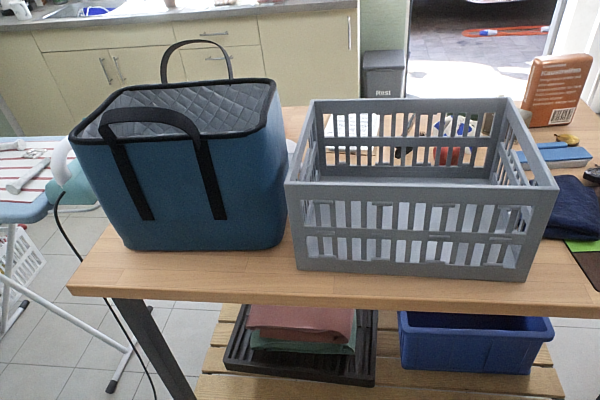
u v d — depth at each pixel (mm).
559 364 1453
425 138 875
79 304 1877
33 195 1011
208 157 676
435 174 928
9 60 2567
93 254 853
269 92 757
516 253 720
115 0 2658
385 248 779
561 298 665
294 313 1251
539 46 3744
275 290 734
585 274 696
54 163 921
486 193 593
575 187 819
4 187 1054
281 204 790
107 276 800
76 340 1725
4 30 2402
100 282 790
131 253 845
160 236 809
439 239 663
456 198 607
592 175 857
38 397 1543
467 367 1220
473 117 1077
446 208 623
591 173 862
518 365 1185
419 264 705
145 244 830
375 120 1173
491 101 802
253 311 1288
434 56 3791
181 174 703
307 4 2110
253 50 2338
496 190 587
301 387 1252
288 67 2377
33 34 2438
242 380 1288
